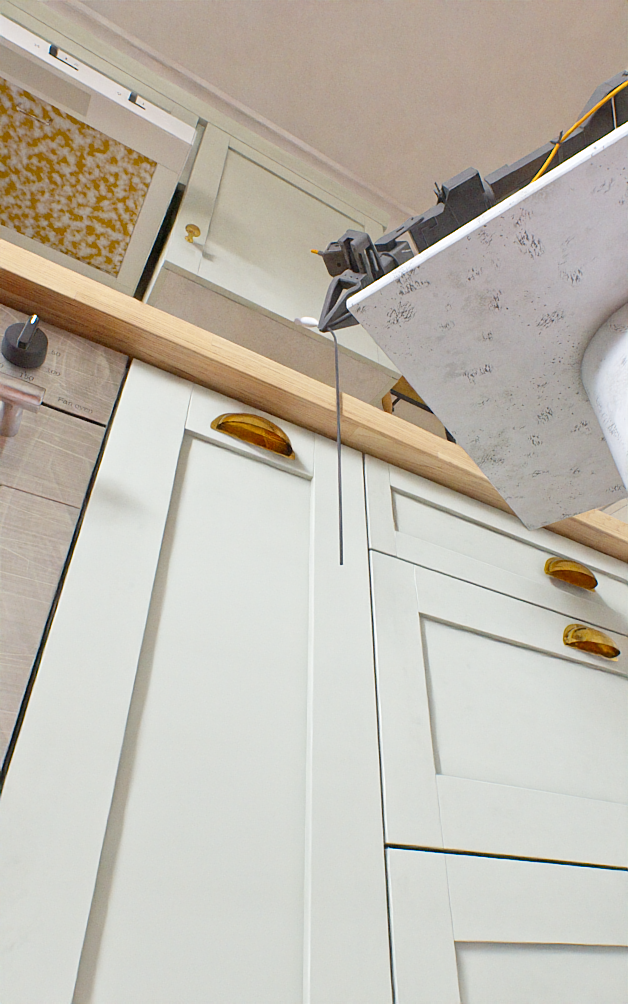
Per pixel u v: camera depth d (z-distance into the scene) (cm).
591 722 68.7
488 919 47.8
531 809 56.2
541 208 42.7
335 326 78.9
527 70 218.7
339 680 53.1
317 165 246.8
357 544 63.7
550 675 69.5
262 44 214.4
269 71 221.2
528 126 233.8
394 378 139.3
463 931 46.2
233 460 62.3
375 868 45.3
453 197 78.2
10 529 44.9
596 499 70.5
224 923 38.9
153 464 55.6
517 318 50.4
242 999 37.1
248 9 206.3
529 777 59.3
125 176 123.6
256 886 41.1
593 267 46.3
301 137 239.5
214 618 51.0
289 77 222.6
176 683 46.2
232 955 38.2
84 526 48.6
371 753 50.7
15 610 41.9
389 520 68.6
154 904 37.5
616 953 53.2
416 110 230.4
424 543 69.6
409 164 246.9
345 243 76.0
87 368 57.5
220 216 137.0
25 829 35.6
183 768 43.0
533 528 75.7
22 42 106.1
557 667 71.0
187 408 61.8
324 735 49.4
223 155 153.3
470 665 63.7
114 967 34.8
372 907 43.6
